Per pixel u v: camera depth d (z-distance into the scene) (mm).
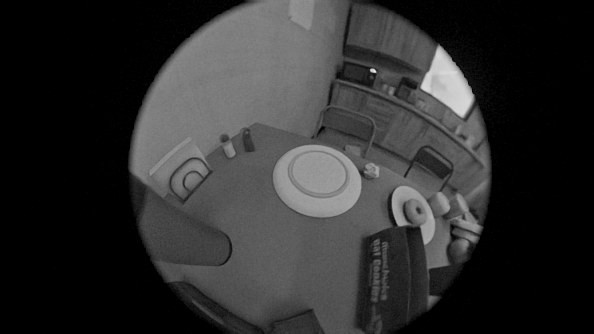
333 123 766
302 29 437
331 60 1050
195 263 89
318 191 280
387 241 155
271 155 372
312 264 185
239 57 291
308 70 778
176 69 130
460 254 122
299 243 211
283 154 380
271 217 241
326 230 235
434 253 180
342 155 383
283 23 317
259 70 416
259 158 358
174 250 59
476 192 830
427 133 1115
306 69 747
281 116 781
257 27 247
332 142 1772
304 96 940
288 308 123
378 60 1152
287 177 299
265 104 582
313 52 687
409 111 1093
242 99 430
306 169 323
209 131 352
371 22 638
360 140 1819
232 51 250
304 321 93
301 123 1140
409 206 251
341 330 93
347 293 147
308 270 177
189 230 89
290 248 203
